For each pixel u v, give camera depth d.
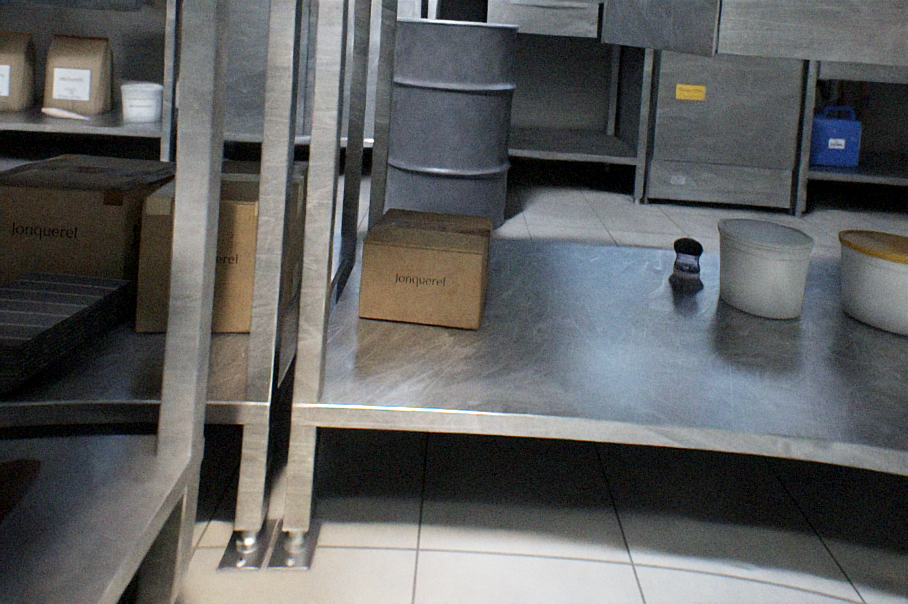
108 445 0.838
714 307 1.349
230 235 1.103
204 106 0.794
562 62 3.485
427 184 2.277
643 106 2.835
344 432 1.200
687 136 2.827
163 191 1.127
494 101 2.314
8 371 0.953
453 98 2.252
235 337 1.103
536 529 1.010
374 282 1.182
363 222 2.362
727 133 2.829
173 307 0.808
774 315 1.316
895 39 0.977
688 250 1.425
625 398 0.996
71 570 0.682
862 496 1.163
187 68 0.791
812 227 2.728
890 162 3.234
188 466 0.813
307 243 0.918
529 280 1.409
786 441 0.944
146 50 3.445
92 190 1.233
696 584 0.950
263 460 0.935
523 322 1.214
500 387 1.000
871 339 1.271
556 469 1.140
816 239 2.567
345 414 0.931
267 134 0.908
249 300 1.112
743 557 1.003
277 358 0.947
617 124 3.428
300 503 0.940
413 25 2.290
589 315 1.264
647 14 1.276
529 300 1.310
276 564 0.926
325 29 0.901
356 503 1.037
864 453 0.946
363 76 1.596
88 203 1.235
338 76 0.905
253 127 2.816
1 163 2.932
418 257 1.171
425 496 1.059
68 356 1.031
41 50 3.436
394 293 1.179
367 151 3.496
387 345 1.101
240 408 0.928
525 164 3.498
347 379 0.996
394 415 0.933
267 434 0.934
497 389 0.994
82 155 1.479
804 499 1.134
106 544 0.704
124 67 3.448
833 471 1.212
